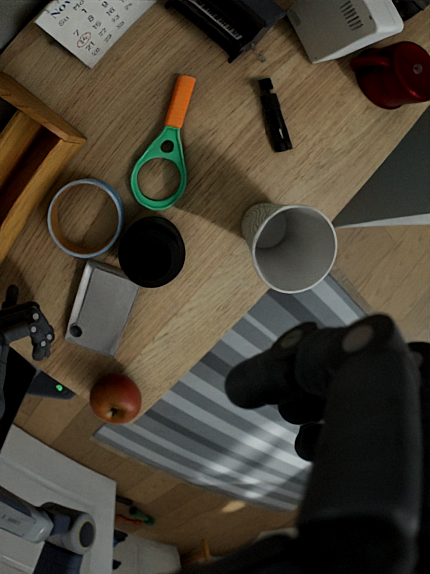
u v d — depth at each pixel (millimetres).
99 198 356
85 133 329
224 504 1791
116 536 1391
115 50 299
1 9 211
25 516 294
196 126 344
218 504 1783
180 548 2004
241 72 327
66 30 220
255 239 281
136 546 1747
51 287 382
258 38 278
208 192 371
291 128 356
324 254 310
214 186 369
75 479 1391
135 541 1780
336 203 393
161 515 1775
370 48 323
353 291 1363
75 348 413
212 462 1607
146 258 387
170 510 1759
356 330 54
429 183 605
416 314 1469
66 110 316
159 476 1615
